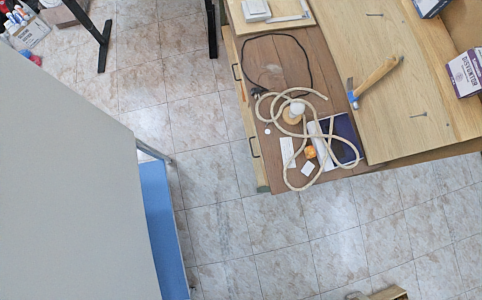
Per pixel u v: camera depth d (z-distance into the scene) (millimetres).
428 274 1599
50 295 377
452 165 1783
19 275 327
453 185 1747
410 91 607
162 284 1398
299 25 1036
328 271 1626
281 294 1594
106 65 1966
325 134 884
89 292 493
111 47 2004
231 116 1864
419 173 1771
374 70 752
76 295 446
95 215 618
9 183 349
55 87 527
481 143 496
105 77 1941
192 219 1707
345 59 920
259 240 1678
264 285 1610
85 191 595
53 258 413
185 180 1765
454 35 506
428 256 1629
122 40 2018
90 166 647
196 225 1699
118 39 2021
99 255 584
